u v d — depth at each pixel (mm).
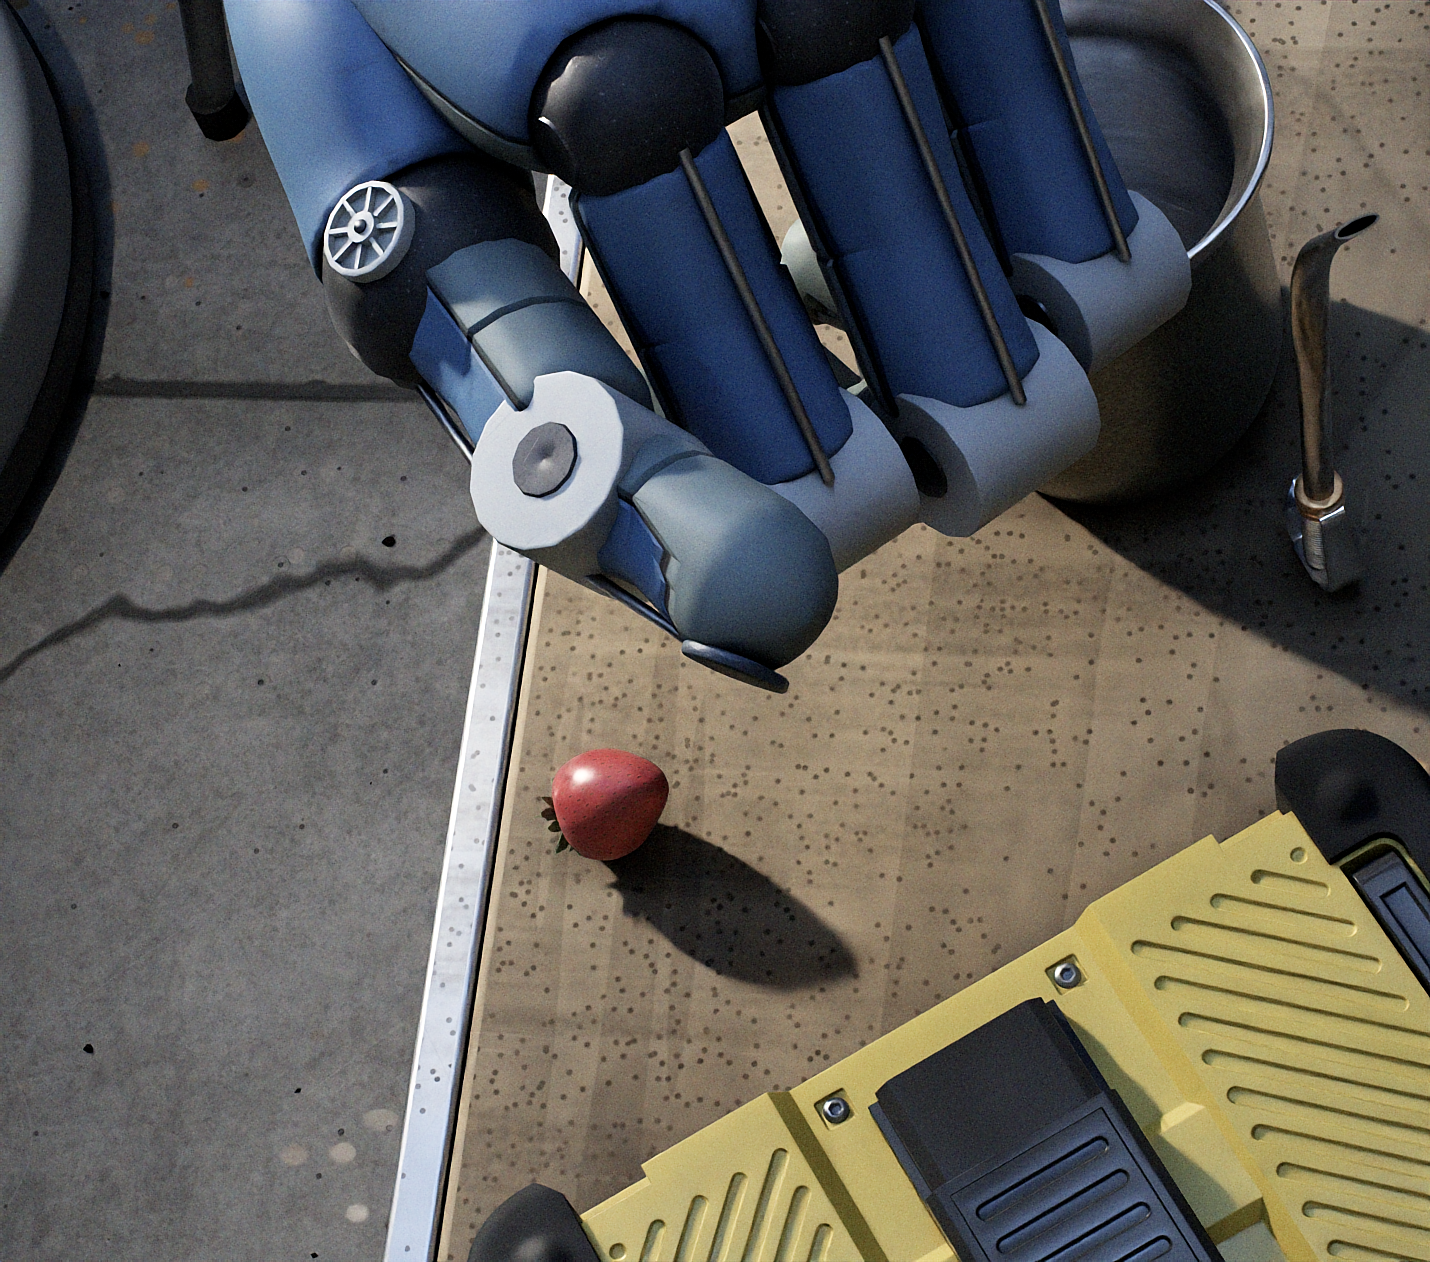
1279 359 810
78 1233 1698
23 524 1870
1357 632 778
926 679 792
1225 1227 703
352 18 581
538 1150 762
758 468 571
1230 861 730
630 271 562
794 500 572
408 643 1800
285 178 593
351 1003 1723
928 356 581
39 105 1871
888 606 801
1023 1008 718
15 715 1823
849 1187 722
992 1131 709
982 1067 714
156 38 1989
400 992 1720
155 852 1776
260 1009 1730
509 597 820
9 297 1802
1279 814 744
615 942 779
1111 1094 706
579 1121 763
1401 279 813
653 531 533
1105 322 601
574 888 786
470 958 784
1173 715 778
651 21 550
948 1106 712
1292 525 788
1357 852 726
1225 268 730
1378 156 827
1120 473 773
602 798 767
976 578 800
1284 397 805
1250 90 721
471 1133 766
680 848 785
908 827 778
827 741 790
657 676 804
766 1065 761
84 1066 1734
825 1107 730
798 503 572
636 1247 718
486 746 805
